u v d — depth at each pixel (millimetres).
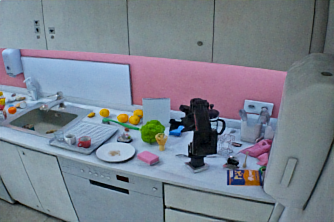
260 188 1320
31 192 1991
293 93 586
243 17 1183
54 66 2073
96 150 1617
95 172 1577
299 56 1184
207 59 1337
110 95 2030
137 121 1859
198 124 1184
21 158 1794
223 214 1420
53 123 2147
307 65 669
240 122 1796
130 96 1975
